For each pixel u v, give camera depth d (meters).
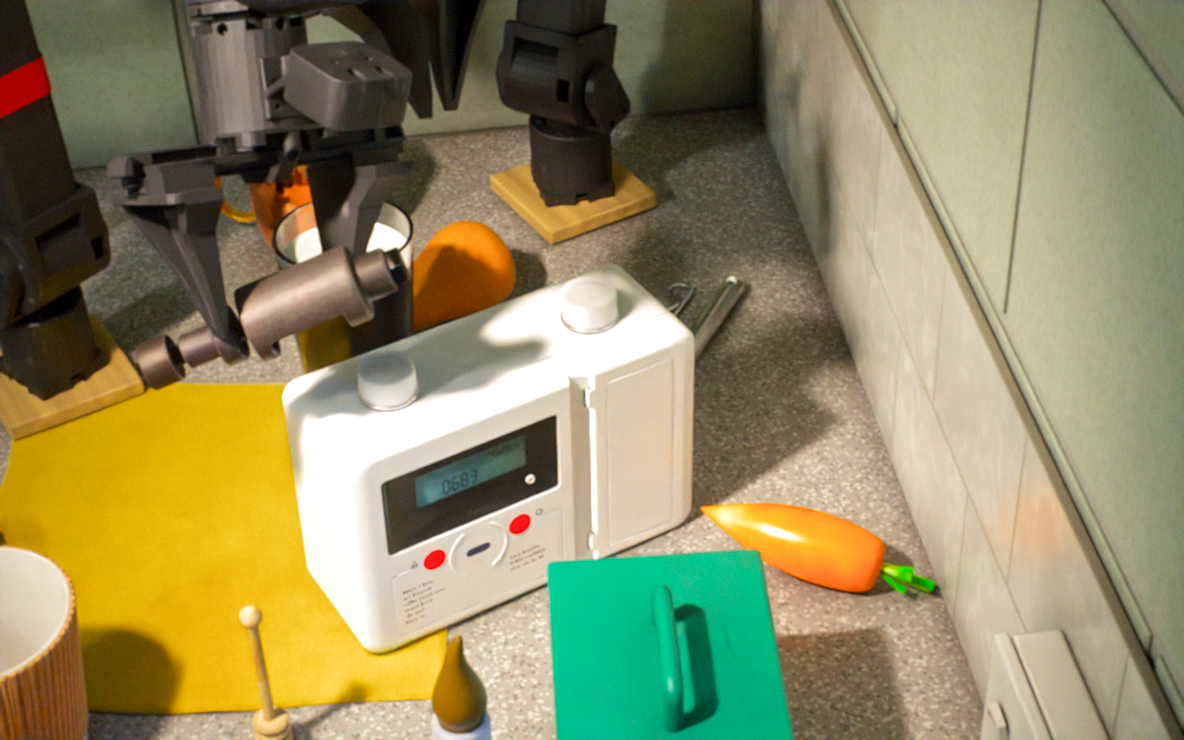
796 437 1.304
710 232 1.494
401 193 1.552
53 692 1.044
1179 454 0.798
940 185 1.118
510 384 1.113
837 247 1.377
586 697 0.980
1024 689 0.919
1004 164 0.993
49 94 1.230
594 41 1.419
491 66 1.587
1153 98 0.785
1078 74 0.870
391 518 1.102
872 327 1.295
